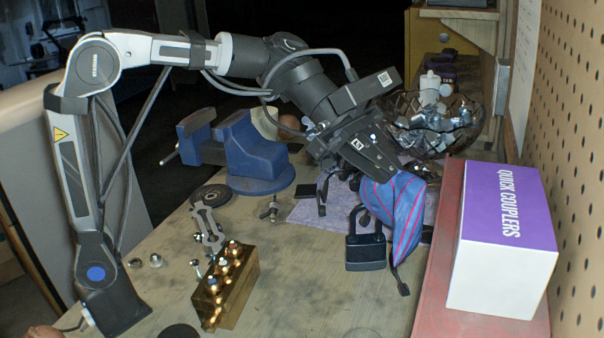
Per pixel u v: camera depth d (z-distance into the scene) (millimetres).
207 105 4332
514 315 256
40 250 1230
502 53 943
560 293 239
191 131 897
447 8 985
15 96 1222
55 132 413
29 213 1175
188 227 778
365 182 549
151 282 639
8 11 5830
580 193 232
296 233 733
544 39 375
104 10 4898
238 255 591
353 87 421
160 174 2944
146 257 701
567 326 209
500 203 275
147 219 1607
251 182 875
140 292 618
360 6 12627
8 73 6112
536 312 258
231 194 859
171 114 4195
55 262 1288
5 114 1061
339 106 429
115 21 4915
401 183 451
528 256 229
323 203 805
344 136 476
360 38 7146
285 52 498
